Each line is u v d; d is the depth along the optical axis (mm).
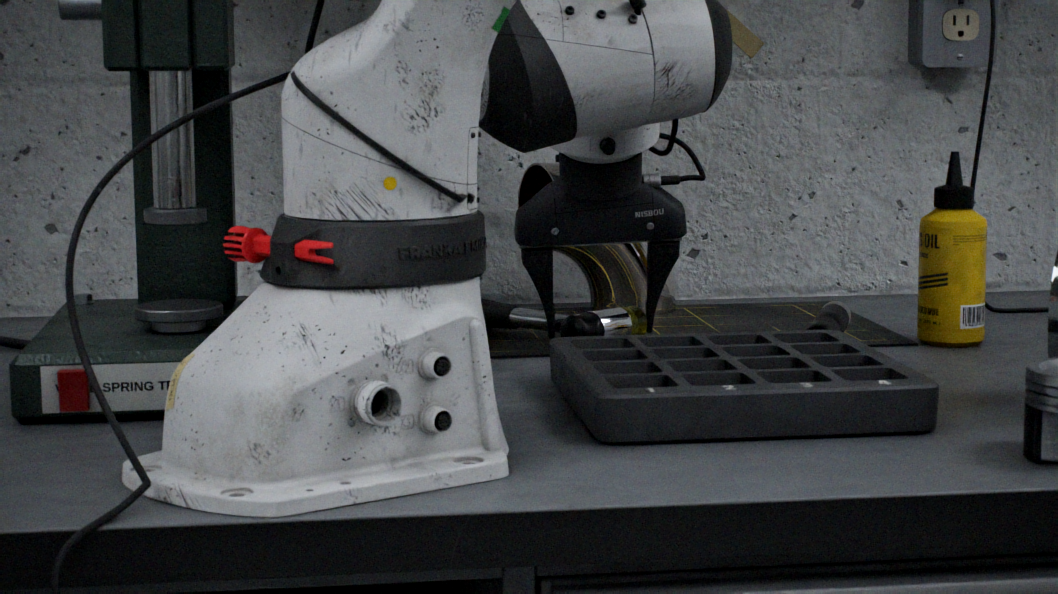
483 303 1486
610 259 1552
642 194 1362
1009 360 1347
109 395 1141
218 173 1305
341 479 951
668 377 1124
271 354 950
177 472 966
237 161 1616
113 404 1142
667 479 986
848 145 1689
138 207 1303
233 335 977
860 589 976
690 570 987
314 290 978
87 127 1595
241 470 936
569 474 999
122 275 1616
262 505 911
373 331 966
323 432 947
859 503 947
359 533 914
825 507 945
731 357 1188
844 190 1694
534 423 1135
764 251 1691
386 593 1628
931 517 953
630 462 1027
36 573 895
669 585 970
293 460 938
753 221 1686
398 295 979
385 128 974
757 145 1677
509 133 1184
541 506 930
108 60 1168
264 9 1601
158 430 1122
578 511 927
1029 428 1020
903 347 1408
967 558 1006
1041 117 1710
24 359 1135
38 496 959
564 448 1064
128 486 975
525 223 1367
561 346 1236
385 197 979
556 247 1539
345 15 1611
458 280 1004
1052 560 1011
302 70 992
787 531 944
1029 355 1368
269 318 973
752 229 1687
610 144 1298
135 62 1170
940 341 1405
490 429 1009
